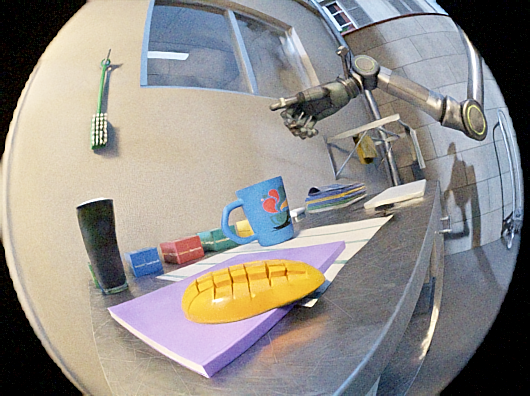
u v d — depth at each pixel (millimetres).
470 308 701
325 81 1419
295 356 98
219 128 759
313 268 167
